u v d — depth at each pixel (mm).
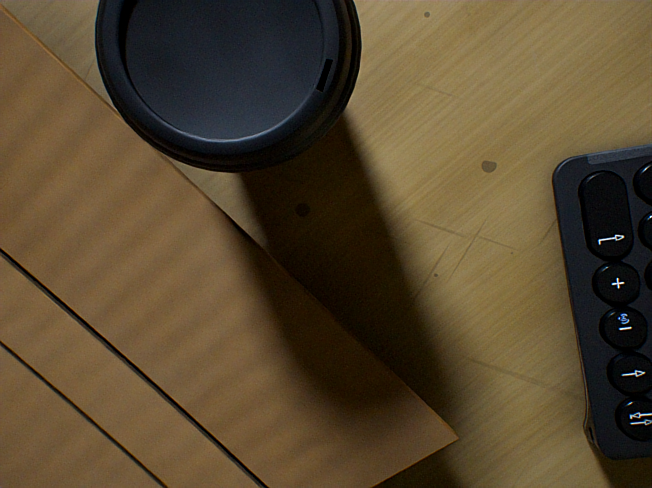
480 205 267
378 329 278
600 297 261
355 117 262
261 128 159
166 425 281
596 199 256
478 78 258
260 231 272
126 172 240
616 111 259
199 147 159
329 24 152
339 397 256
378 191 267
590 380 265
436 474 289
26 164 249
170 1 156
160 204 241
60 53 262
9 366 283
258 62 156
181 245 246
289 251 273
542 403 281
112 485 291
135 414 282
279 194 269
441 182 266
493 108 260
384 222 270
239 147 158
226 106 159
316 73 156
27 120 241
